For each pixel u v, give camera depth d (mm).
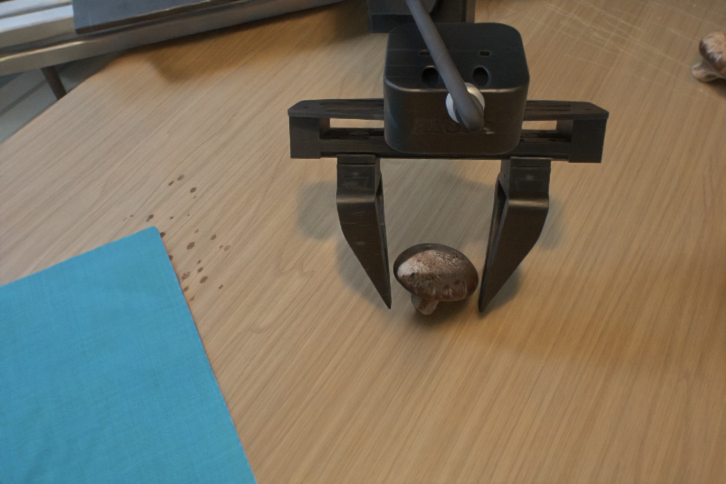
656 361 331
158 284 366
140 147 440
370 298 359
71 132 451
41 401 324
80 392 326
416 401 321
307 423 315
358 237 307
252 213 400
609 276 364
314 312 354
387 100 196
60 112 464
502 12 529
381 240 313
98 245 387
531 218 289
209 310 357
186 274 372
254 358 338
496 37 209
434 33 175
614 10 526
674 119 444
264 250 382
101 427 315
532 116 267
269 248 383
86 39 492
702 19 516
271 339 345
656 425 310
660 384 323
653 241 379
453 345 340
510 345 339
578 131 281
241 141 441
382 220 332
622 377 326
